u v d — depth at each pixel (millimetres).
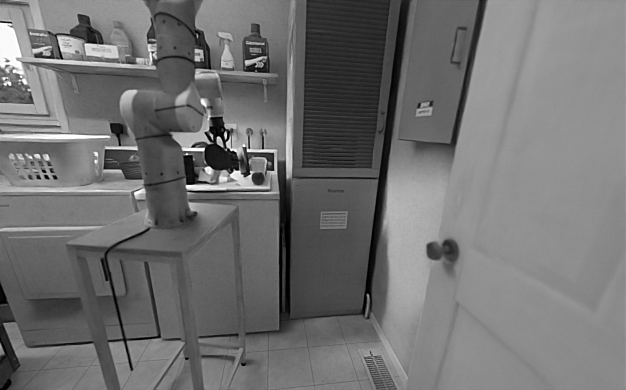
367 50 1214
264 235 1336
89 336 1408
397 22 1192
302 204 1412
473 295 620
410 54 1011
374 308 1633
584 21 399
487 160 574
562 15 428
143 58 1617
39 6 1470
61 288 1263
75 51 1373
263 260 1380
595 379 392
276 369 1315
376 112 1317
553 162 446
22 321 1328
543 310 464
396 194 1331
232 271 1376
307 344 1474
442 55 822
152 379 1241
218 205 1067
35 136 1357
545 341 462
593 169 392
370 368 1339
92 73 1583
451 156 921
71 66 1402
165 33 708
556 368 445
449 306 701
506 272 534
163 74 720
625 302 358
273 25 1656
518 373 516
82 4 1496
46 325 1353
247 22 1632
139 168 1421
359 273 1607
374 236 1624
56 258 1214
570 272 424
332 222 1470
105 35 1555
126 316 1401
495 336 567
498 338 557
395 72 1332
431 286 776
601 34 380
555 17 438
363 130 1329
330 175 1379
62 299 1320
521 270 510
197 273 1352
